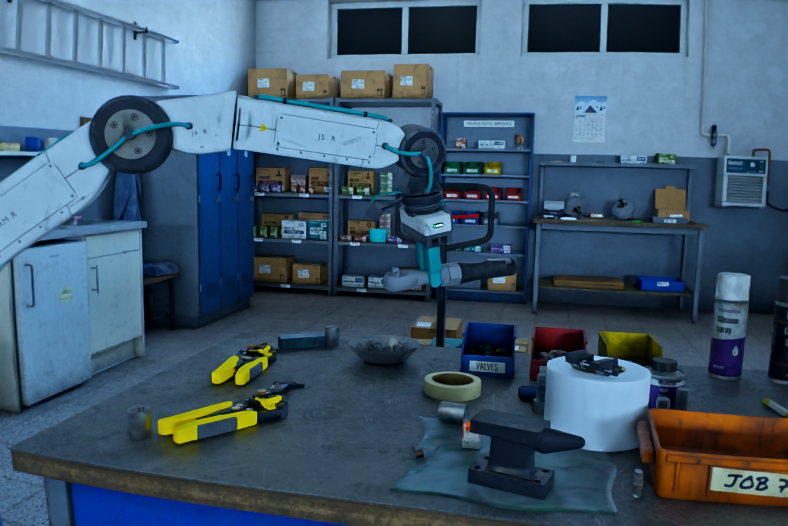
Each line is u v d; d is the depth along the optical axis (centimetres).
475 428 86.6
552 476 86.5
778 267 649.8
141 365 435.3
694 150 653.4
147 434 100.2
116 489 90.3
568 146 677.9
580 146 675.5
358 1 712.7
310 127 102.3
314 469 91.3
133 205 499.7
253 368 130.1
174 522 93.2
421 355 150.9
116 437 100.1
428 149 106.3
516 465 85.6
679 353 498.2
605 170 673.4
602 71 662.1
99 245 402.3
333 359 145.9
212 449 97.0
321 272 713.5
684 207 644.5
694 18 637.3
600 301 690.5
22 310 335.3
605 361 99.1
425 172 108.4
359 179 713.6
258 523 90.4
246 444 99.2
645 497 84.8
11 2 382.6
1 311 334.0
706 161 652.3
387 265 733.0
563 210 650.0
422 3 702.8
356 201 731.2
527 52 689.6
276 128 101.0
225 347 154.1
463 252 686.7
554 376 103.0
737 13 627.6
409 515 81.8
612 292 686.9
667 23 657.6
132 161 94.0
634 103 659.6
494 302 687.7
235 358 136.5
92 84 471.1
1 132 388.8
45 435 99.3
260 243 759.3
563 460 95.9
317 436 102.8
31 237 92.7
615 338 145.1
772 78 628.6
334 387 126.7
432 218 109.2
